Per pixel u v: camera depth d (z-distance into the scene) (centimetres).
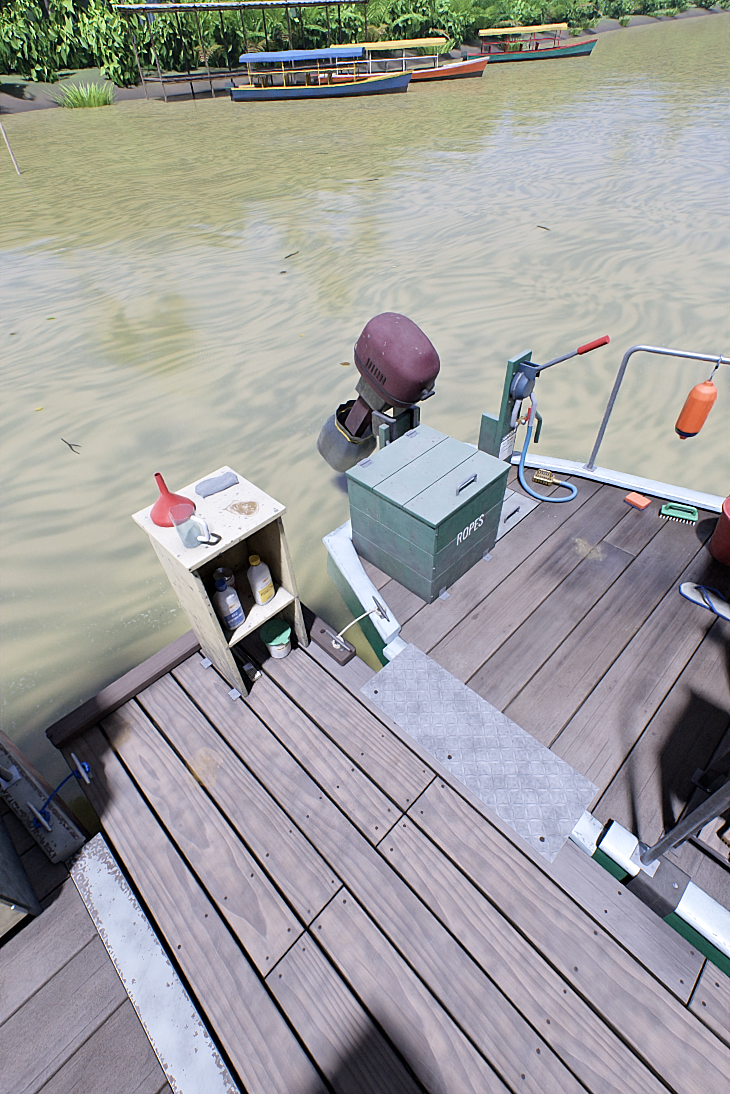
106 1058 122.6
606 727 172.0
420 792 160.1
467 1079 117.3
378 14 3458.6
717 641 193.6
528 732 171.9
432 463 204.3
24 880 145.3
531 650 194.3
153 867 149.4
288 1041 122.9
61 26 2930.7
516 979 128.4
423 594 210.8
